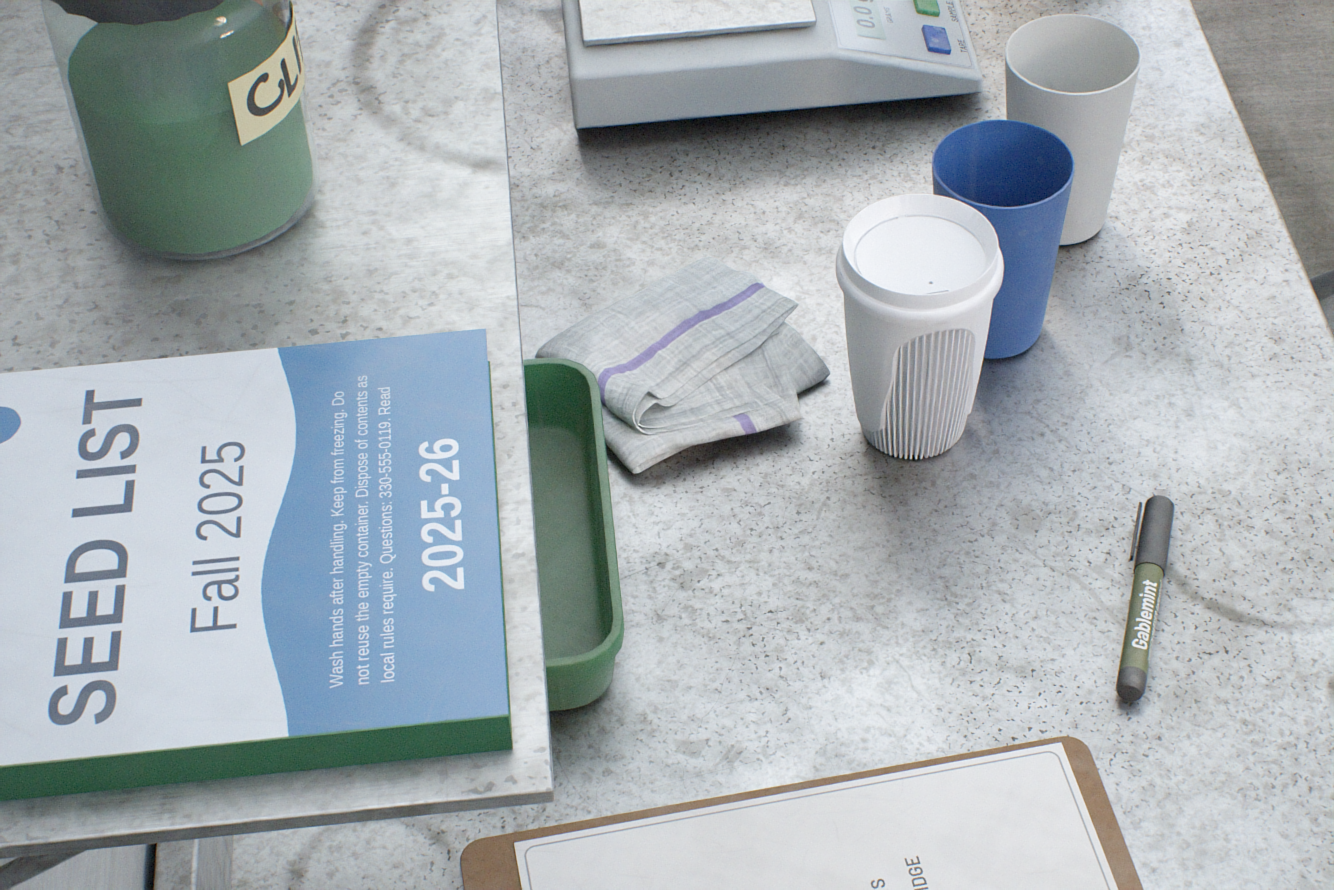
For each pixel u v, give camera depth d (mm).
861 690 1233
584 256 1481
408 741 623
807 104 1559
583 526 1316
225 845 1153
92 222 788
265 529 669
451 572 655
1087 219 1456
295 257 772
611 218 1505
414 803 619
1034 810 1172
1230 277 1447
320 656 636
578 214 1509
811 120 1569
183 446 693
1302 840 1159
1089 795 1178
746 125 1567
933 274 1267
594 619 1268
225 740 617
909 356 1278
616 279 1464
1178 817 1171
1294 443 1347
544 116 1581
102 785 623
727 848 1162
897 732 1213
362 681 629
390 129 818
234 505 676
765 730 1217
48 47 858
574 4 1580
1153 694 1225
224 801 621
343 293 759
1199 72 1591
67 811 620
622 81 1531
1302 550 1290
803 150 1547
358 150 810
